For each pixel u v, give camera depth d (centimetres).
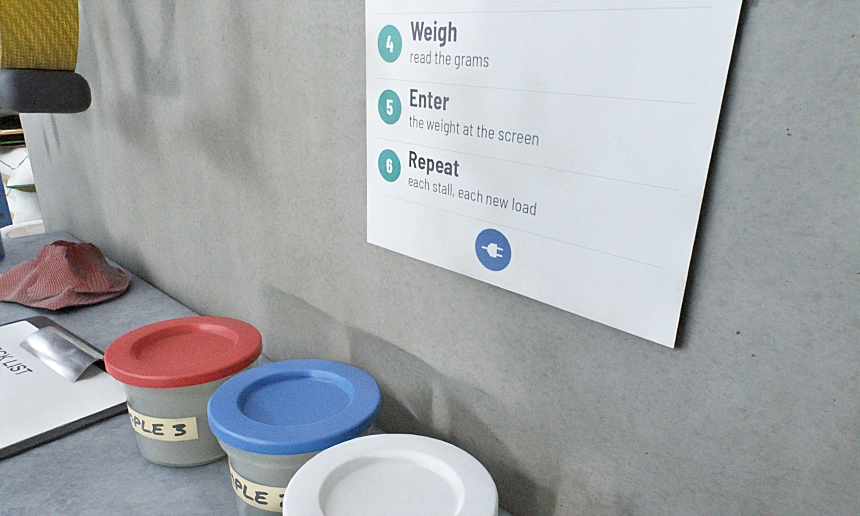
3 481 42.0
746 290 26.6
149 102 63.4
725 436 28.9
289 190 49.5
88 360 53.9
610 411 33.0
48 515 39.1
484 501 29.4
